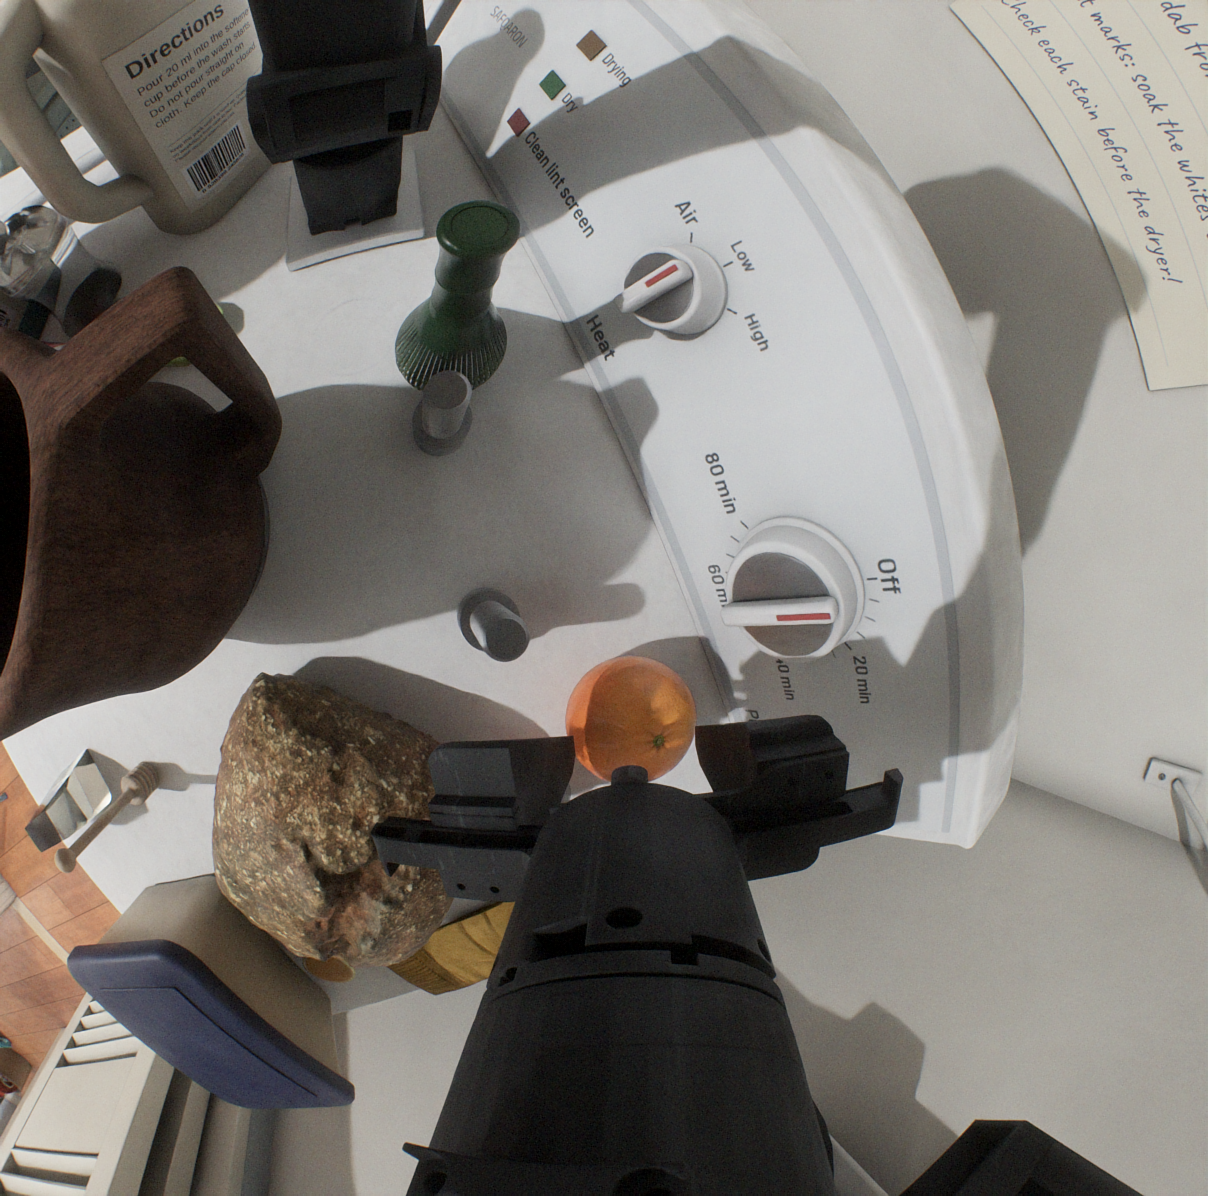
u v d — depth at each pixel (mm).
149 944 103
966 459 131
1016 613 162
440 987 253
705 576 265
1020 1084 73
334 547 215
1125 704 165
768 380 179
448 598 240
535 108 147
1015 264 131
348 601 221
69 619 51
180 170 84
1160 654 131
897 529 170
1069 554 194
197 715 190
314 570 212
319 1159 131
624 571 273
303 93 60
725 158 122
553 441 249
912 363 129
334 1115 185
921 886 271
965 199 129
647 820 96
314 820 152
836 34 92
